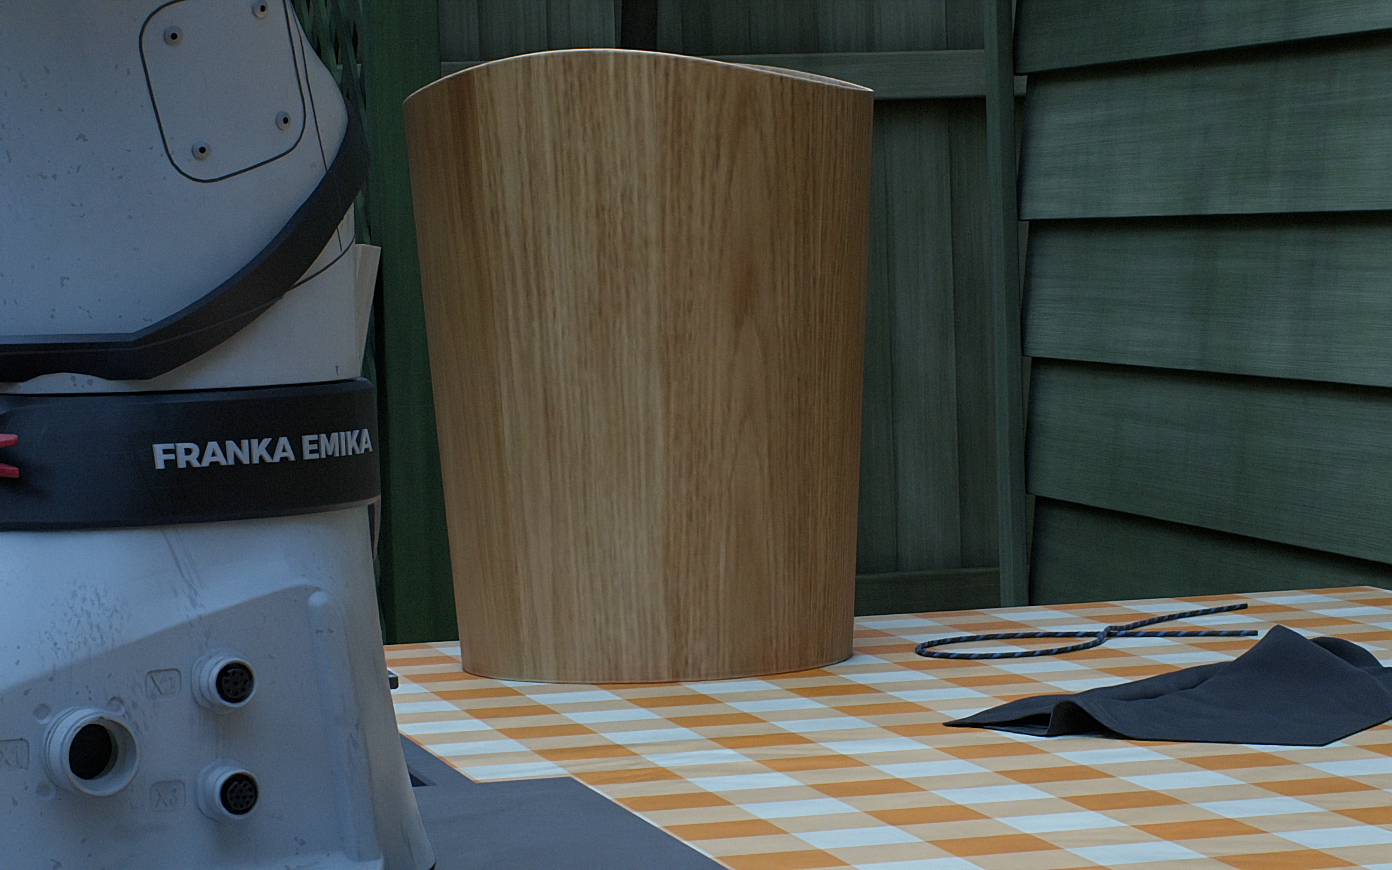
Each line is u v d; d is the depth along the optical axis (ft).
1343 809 4.989
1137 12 10.478
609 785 5.414
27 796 3.516
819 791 5.293
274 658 3.620
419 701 6.433
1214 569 10.157
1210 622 7.224
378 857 3.661
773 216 6.545
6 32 3.589
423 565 14.747
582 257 6.495
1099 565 10.990
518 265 6.541
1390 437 9.046
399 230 14.670
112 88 3.586
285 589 3.623
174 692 3.577
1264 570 9.833
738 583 6.582
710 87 6.471
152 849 3.572
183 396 3.614
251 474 3.631
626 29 17.584
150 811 3.569
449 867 3.813
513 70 6.496
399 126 14.653
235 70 3.616
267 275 3.631
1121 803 5.100
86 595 3.562
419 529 14.737
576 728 6.028
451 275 6.654
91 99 3.590
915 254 19.484
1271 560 9.793
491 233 6.564
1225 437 10.025
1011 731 5.813
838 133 6.641
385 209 14.654
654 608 6.555
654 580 6.549
